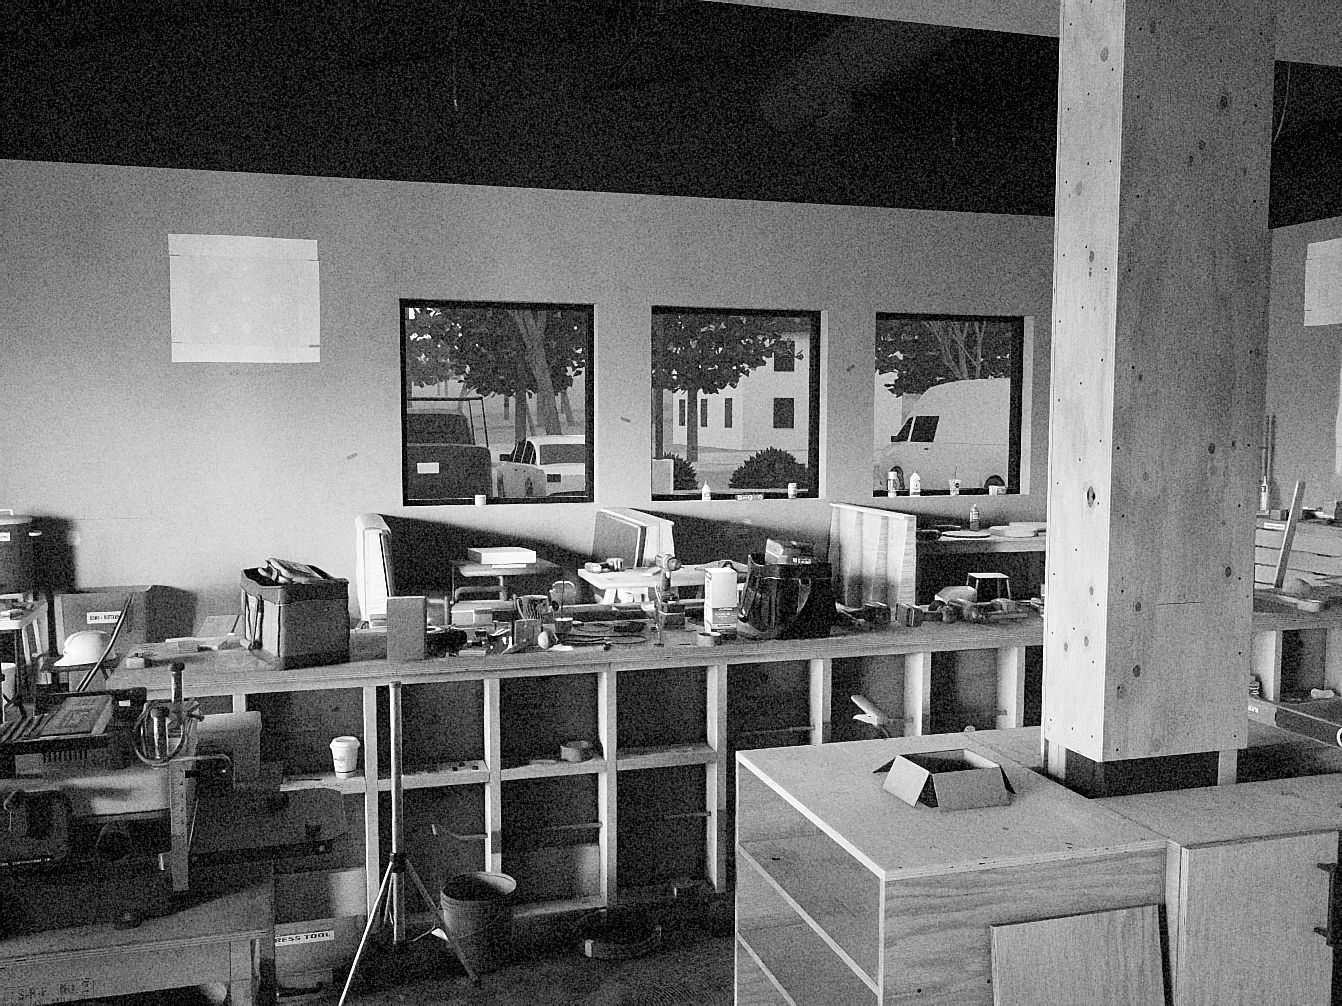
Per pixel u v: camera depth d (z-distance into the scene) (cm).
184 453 789.4
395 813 365.9
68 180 757.8
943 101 925.2
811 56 707.4
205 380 789.7
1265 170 250.6
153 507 786.5
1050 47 909.6
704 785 441.9
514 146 835.1
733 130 879.2
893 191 919.0
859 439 926.6
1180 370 248.4
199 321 785.9
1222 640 256.6
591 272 857.2
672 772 438.0
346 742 393.2
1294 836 228.3
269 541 808.7
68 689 760.3
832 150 902.3
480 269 834.9
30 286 756.3
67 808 221.0
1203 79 244.6
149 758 231.4
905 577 809.3
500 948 380.9
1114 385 244.1
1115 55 241.5
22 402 759.9
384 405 823.4
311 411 810.1
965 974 216.0
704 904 430.3
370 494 825.2
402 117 812.4
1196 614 254.1
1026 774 266.1
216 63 777.1
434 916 407.0
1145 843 225.0
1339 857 268.1
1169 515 250.3
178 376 784.8
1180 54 242.6
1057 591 264.2
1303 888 229.5
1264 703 309.2
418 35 811.4
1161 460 248.7
